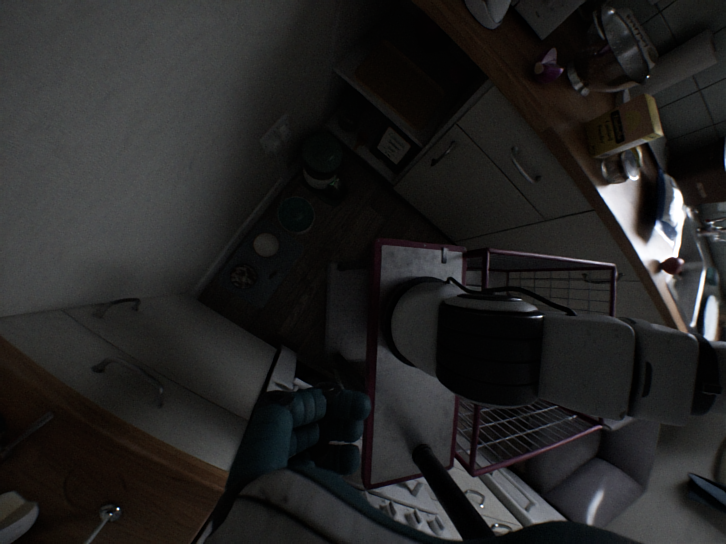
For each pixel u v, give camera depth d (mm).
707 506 907
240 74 463
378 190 1328
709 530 857
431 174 925
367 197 1309
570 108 520
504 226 928
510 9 470
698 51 422
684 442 1159
